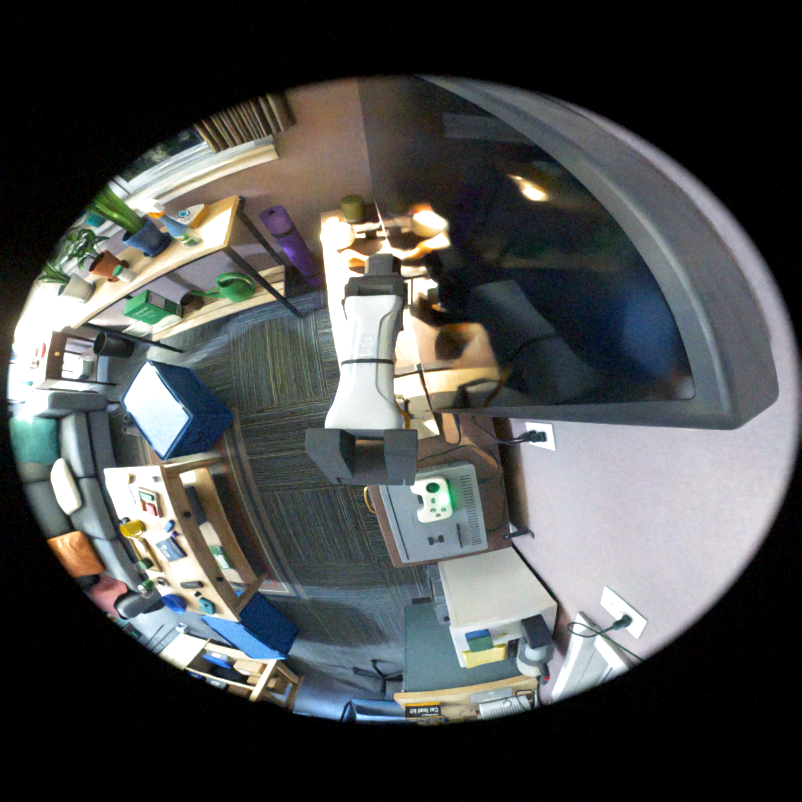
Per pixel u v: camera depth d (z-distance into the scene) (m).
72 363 1.232
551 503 0.478
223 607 0.673
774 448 0.069
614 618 0.210
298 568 1.135
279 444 1.190
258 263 1.056
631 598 0.194
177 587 0.675
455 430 0.639
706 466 0.136
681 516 0.158
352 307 0.236
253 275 0.738
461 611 0.456
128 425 1.193
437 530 0.561
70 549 0.544
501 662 0.520
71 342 0.910
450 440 0.638
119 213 0.291
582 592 0.322
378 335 0.221
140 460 1.176
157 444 0.869
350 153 0.500
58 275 0.321
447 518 0.563
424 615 0.947
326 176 0.595
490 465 0.633
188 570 0.687
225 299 0.998
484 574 0.610
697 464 0.147
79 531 0.664
